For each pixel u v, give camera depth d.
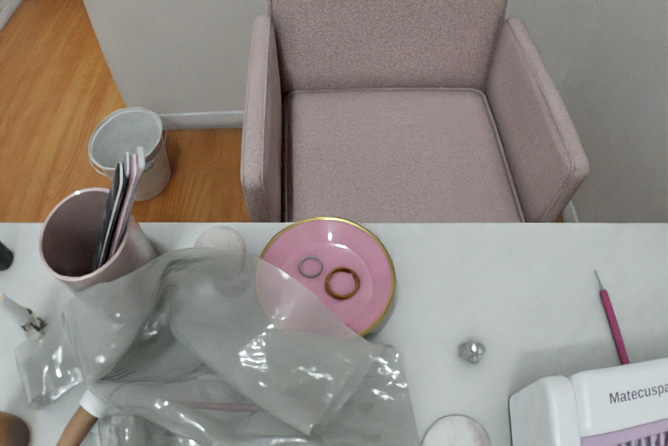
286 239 0.419
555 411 0.271
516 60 0.804
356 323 0.386
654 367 0.282
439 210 0.815
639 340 0.381
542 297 0.406
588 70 1.139
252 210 0.692
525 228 0.442
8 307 0.324
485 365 0.376
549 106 0.709
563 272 0.418
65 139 1.493
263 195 0.664
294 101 0.943
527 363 0.376
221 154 1.447
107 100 1.582
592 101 1.136
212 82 1.339
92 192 0.351
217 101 1.408
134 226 0.344
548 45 1.194
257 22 0.801
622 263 0.422
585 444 0.258
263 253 0.405
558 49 1.202
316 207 0.812
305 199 0.821
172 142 1.474
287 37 0.867
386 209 0.818
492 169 0.854
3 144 1.495
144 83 1.327
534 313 0.399
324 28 0.857
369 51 0.905
